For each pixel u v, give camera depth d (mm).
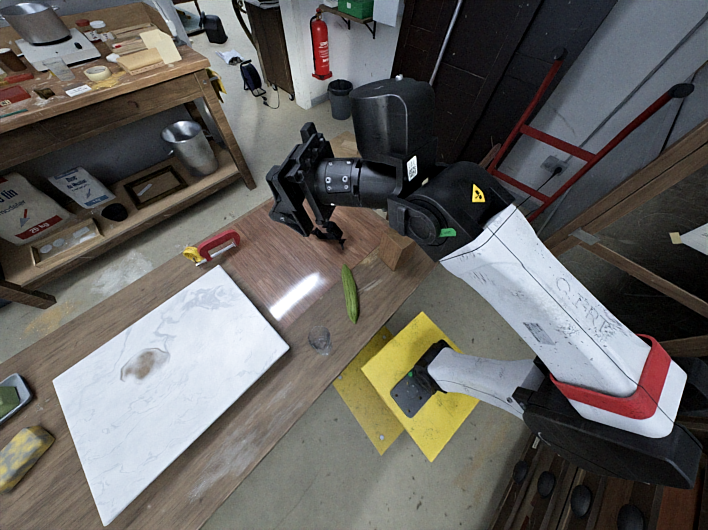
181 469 496
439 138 1814
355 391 1209
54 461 498
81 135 1080
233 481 488
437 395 552
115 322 651
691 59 1020
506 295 192
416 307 1462
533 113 1372
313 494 1015
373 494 1019
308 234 312
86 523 452
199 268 743
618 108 1239
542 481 840
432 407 540
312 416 1160
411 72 1738
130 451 477
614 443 168
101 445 481
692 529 595
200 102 1883
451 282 1556
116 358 566
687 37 987
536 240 185
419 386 553
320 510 990
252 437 526
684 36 999
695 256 754
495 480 1051
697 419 1070
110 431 494
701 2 931
